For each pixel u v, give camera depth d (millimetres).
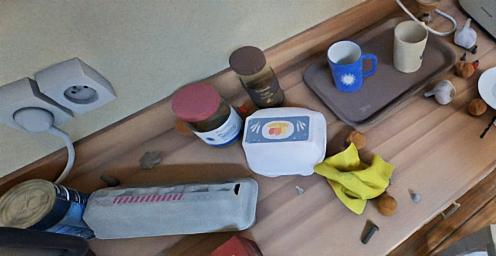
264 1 564
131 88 530
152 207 472
